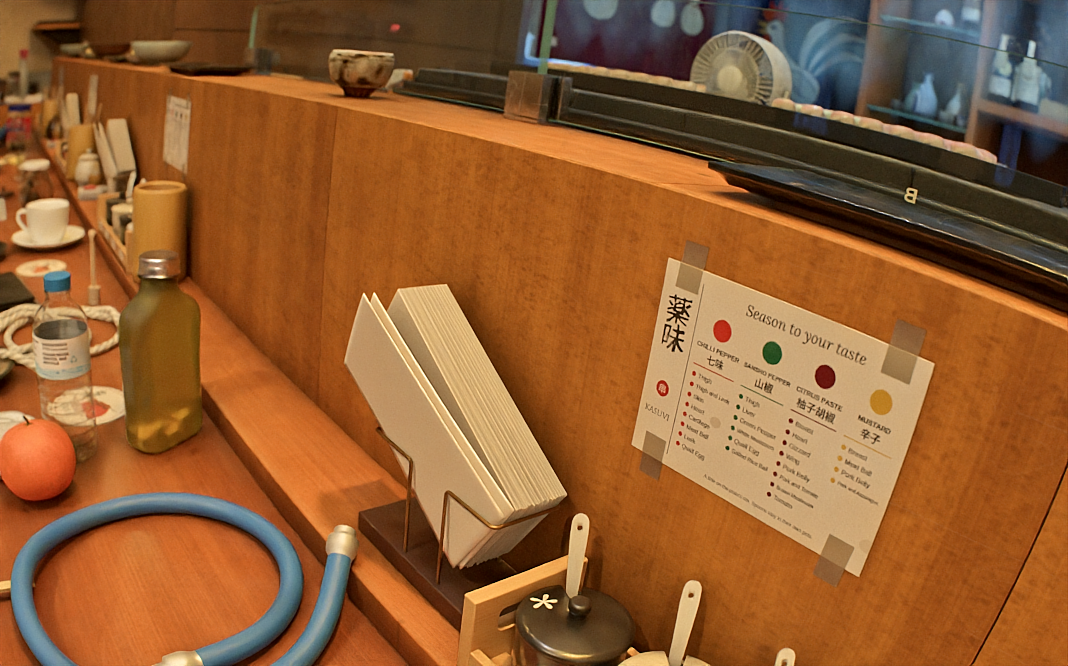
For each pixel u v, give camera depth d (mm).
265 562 560
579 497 478
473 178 521
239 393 761
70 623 441
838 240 326
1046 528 257
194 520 590
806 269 339
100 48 1968
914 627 309
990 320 273
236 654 441
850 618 336
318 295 729
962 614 289
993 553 277
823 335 336
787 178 432
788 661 349
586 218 444
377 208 624
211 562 545
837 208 342
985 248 287
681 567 419
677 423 410
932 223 375
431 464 490
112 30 2475
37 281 1060
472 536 472
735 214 366
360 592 524
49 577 478
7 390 723
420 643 469
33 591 458
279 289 805
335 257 692
